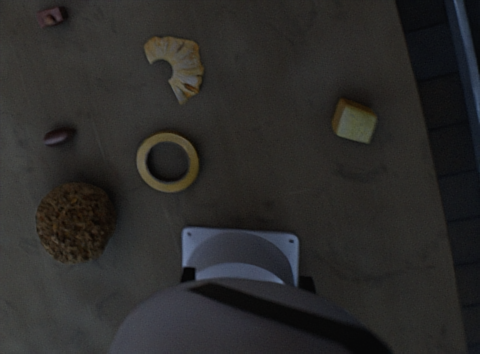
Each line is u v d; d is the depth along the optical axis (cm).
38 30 58.3
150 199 57.3
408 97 46.0
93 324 63.1
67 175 60.5
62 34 57.4
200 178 54.8
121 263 60.1
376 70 46.6
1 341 69.0
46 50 58.5
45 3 57.4
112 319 62.0
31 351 67.5
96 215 53.4
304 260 52.3
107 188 58.9
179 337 10.7
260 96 51.0
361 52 46.8
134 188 57.7
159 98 54.8
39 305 65.5
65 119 59.2
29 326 66.7
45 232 53.7
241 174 53.1
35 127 60.8
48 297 64.7
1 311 67.9
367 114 45.2
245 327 10.5
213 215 55.0
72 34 57.0
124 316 61.3
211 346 10.1
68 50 57.5
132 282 60.0
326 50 47.9
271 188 52.2
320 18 47.6
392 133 47.0
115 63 55.8
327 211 50.5
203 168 54.4
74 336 64.5
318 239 51.4
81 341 64.2
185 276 15.5
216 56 51.8
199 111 53.5
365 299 50.6
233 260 47.9
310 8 47.8
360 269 50.3
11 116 61.7
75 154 59.6
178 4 52.2
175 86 53.1
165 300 12.6
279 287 12.1
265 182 52.3
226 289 11.9
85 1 55.7
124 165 57.6
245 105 51.7
